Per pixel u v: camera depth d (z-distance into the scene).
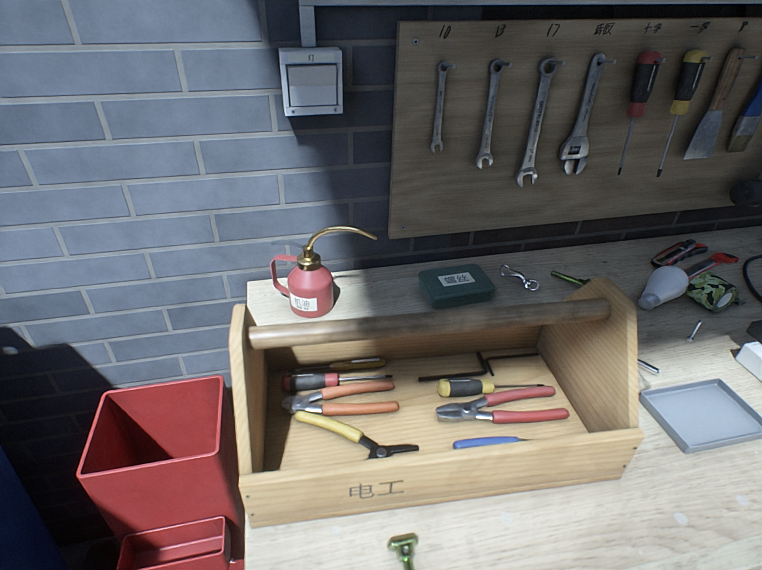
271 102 0.688
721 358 0.708
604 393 0.541
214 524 0.870
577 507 0.513
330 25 0.645
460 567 0.462
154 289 0.830
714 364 0.697
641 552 0.476
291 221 0.809
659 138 0.855
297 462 0.540
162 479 0.767
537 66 0.727
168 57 0.626
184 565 0.807
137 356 0.909
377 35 0.666
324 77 0.650
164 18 0.600
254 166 0.738
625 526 0.497
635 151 0.860
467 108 0.742
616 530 0.494
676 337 0.745
